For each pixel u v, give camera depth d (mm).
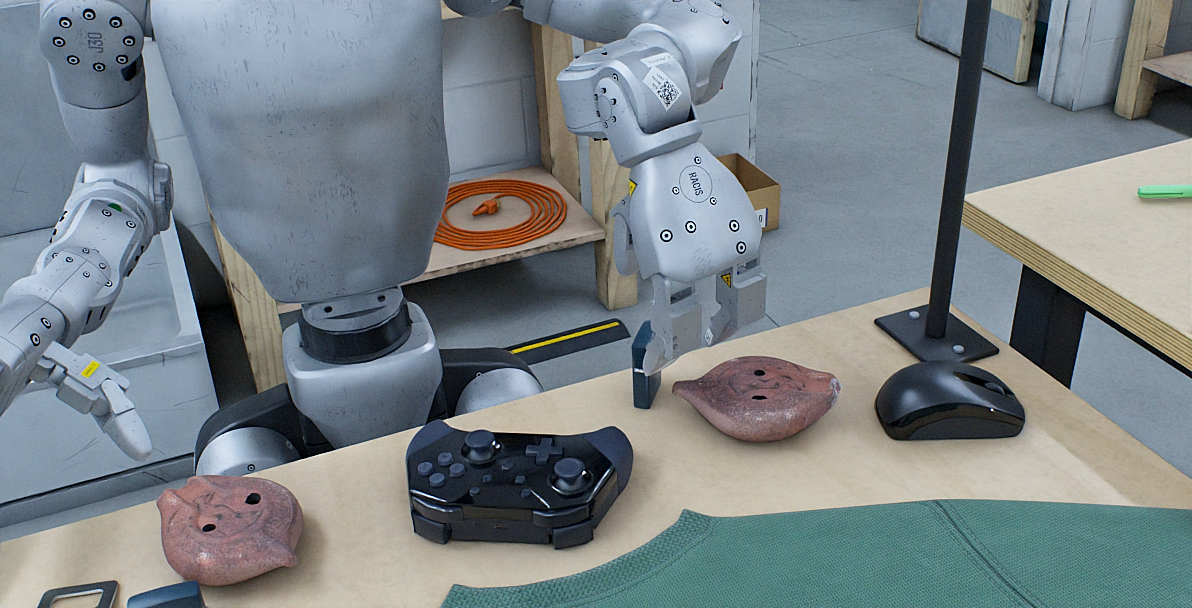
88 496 2024
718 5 895
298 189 886
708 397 804
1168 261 844
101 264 802
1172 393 2216
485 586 695
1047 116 3392
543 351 2387
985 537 712
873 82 3673
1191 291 807
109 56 831
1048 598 668
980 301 2523
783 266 2682
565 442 756
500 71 2615
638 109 731
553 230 2433
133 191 913
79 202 855
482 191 2597
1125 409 2177
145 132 929
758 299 791
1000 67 3653
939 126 3354
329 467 796
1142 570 684
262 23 819
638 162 746
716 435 813
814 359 891
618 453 749
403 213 934
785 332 925
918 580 683
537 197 2567
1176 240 870
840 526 723
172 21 810
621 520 741
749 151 3005
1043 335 954
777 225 2836
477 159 2694
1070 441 797
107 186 900
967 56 785
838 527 723
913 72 3737
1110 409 2179
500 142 2698
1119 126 3313
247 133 851
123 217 840
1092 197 935
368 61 852
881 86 3641
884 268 2659
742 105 2928
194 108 841
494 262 2353
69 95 863
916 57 3856
